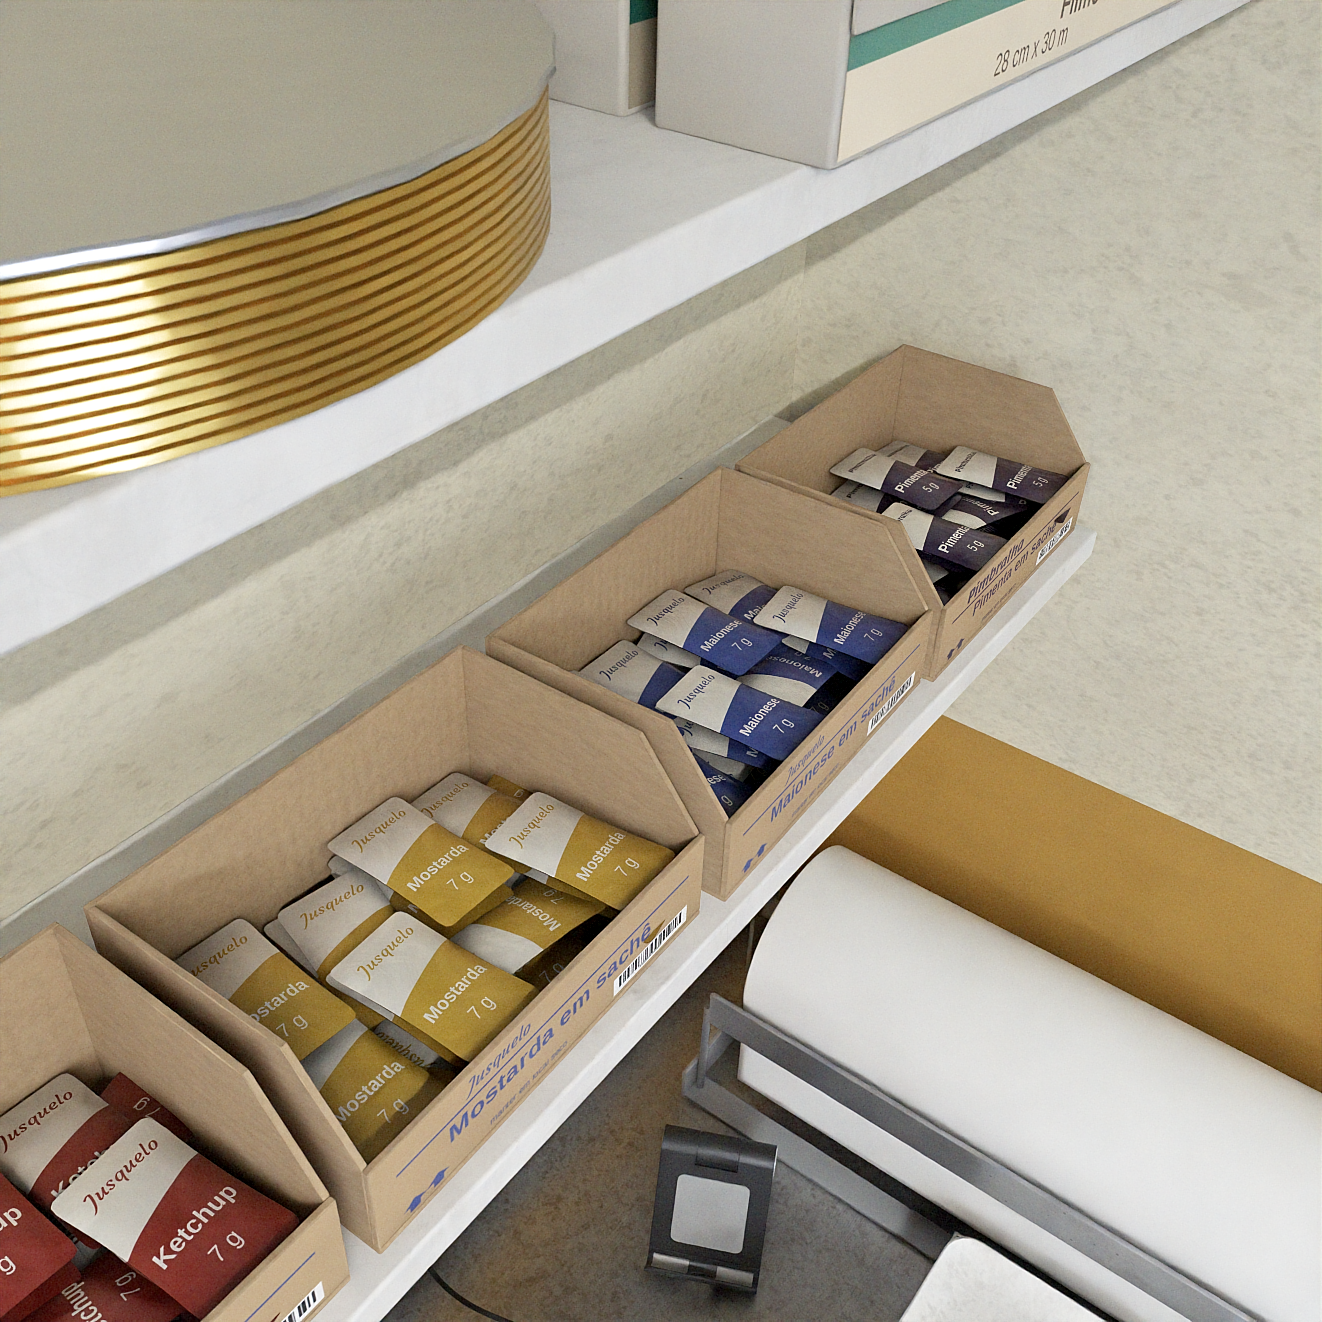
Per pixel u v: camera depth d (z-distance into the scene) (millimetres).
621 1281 961
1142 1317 912
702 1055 1054
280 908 561
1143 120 750
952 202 837
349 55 266
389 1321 935
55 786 577
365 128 231
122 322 194
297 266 208
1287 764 882
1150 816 965
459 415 258
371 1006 511
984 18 356
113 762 597
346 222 212
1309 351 755
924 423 871
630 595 694
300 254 208
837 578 717
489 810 592
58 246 186
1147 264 785
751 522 732
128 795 612
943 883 1120
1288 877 922
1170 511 848
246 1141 450
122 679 584
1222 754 907
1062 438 820
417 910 549
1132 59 471
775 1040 991
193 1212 433
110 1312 417
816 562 720
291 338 213
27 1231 429
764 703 641
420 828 570
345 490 648
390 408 242
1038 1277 973
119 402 200
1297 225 729
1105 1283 918
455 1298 905
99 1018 483
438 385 250
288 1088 443
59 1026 486
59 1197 440
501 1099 499
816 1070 978
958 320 872
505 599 773
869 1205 1008
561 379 751
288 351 213
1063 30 400
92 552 203
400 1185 460
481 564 757
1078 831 1010
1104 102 757
